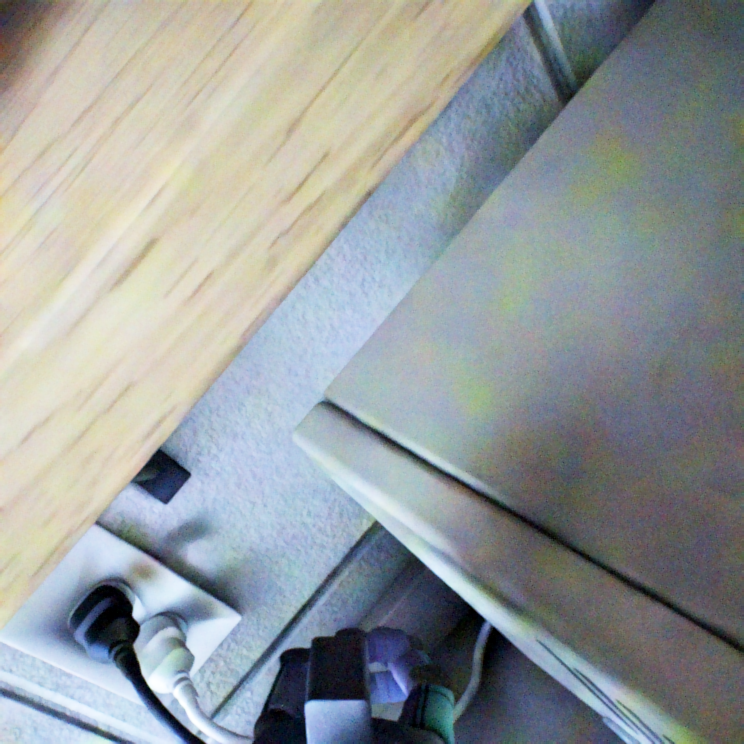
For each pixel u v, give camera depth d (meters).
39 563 0.095
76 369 0.088
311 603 0.472
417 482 0.263
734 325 0.225
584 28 0.399
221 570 0.428
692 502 0.206
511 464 0.245
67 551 0.097
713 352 0.224
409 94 0.094
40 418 0.088
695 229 0.250
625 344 0.243
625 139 0.289
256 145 0.088
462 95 0.381
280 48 0.085
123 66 0.113
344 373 0.316
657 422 0.223
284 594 0.458
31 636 0.379
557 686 0.465
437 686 0.244
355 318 0.403
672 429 0.219
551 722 0.457
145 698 0.333
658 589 0.200
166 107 0.094
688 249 0.248
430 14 0.091
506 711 0.475
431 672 0.251
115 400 0.092
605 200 0.279
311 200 0.093
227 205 0.089
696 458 0.211
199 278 0.090
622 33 0.411
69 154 0.108
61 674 0.405
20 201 0.110
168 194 0.085
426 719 0.225
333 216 0.096
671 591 0.198
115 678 0.414
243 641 0.458
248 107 0.086
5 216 0.111
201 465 0.394
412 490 0.263
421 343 0.298
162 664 0.386
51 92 0.130
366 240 0.387
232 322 0.095
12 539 0.093
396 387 0.294
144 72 0.105
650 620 0.197
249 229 0.091
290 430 0.412
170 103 0.094
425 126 0.097
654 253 0.255
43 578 0.097
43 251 0.095
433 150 0.385
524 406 0.253
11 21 0.182
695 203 0.255
